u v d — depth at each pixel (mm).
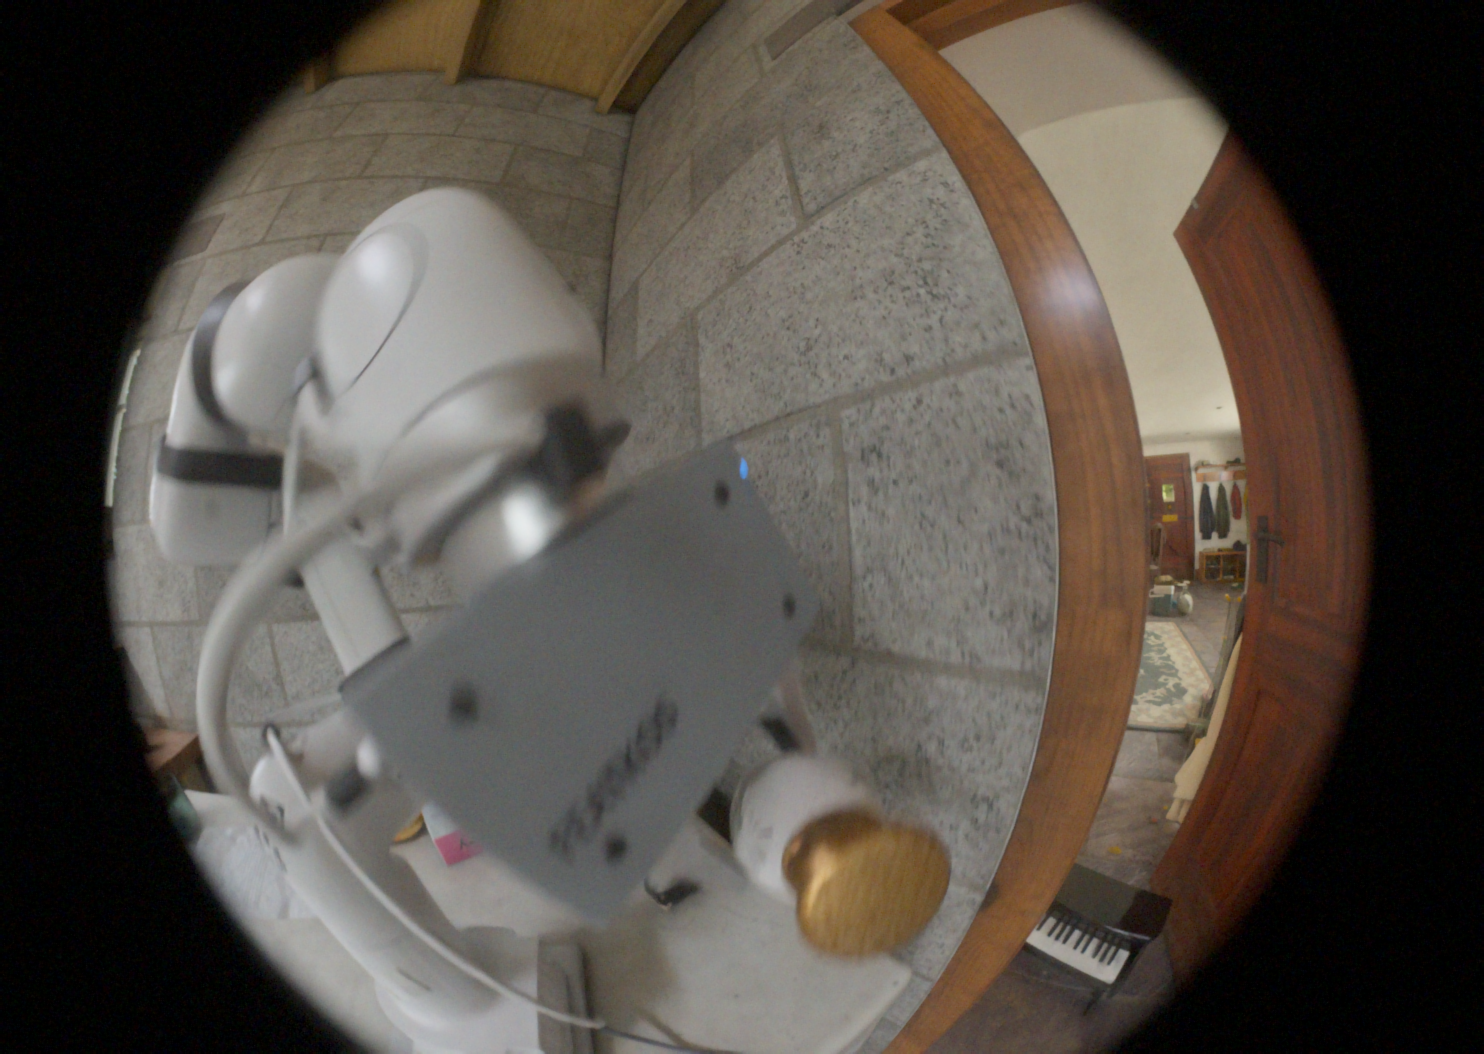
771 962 188
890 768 283
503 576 66
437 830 259
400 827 106
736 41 350
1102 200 475
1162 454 3336
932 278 227
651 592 91
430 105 355
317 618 408
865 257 270
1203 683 1039
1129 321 1032
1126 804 705
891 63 189
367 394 50
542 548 74
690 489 111
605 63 555
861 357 291
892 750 283
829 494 333
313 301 54
